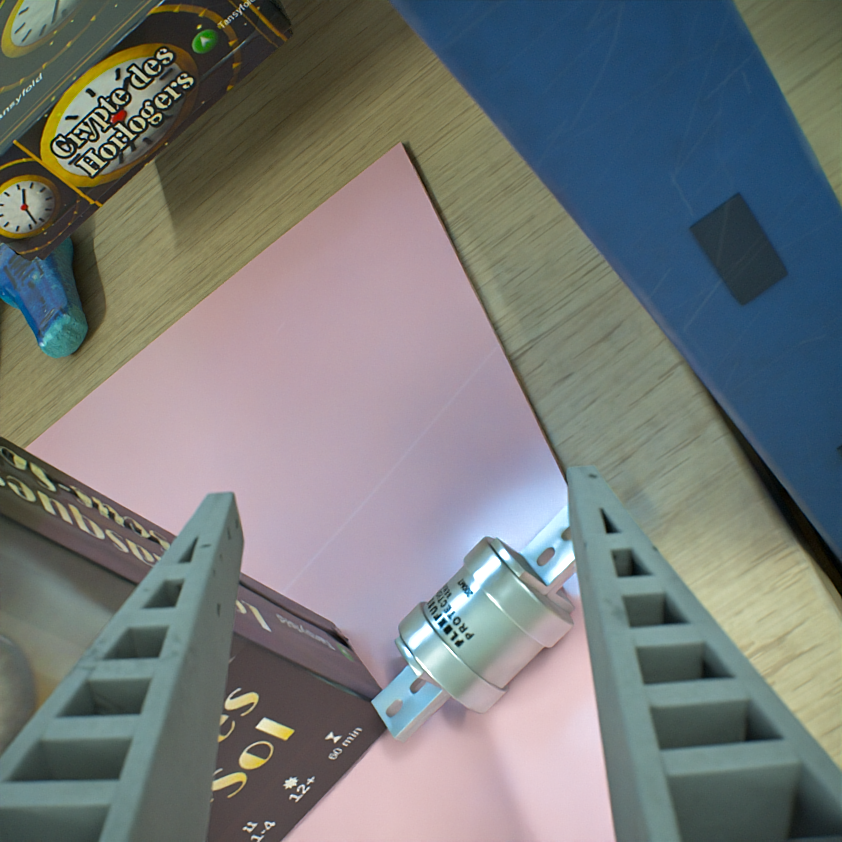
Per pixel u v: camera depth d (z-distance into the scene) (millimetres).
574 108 153
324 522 342
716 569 267
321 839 294
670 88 155
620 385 306
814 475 232
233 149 466
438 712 291
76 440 435
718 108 159
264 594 290
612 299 320
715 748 113
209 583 152
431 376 343
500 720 280
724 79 156
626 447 296
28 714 233
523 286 341
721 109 159
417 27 139
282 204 429
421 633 267
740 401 208
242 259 428
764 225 178
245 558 355
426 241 370
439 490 322
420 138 399
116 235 490
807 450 225
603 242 172
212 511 167
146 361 430
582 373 315
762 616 256
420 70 417
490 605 263
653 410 297
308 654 278
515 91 149
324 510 344
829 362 207
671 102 156
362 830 288
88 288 484
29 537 211
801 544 261
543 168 159
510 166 367
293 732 277
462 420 328
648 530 282
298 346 383
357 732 289
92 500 249
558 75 149
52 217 402
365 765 296
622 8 144
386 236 382
